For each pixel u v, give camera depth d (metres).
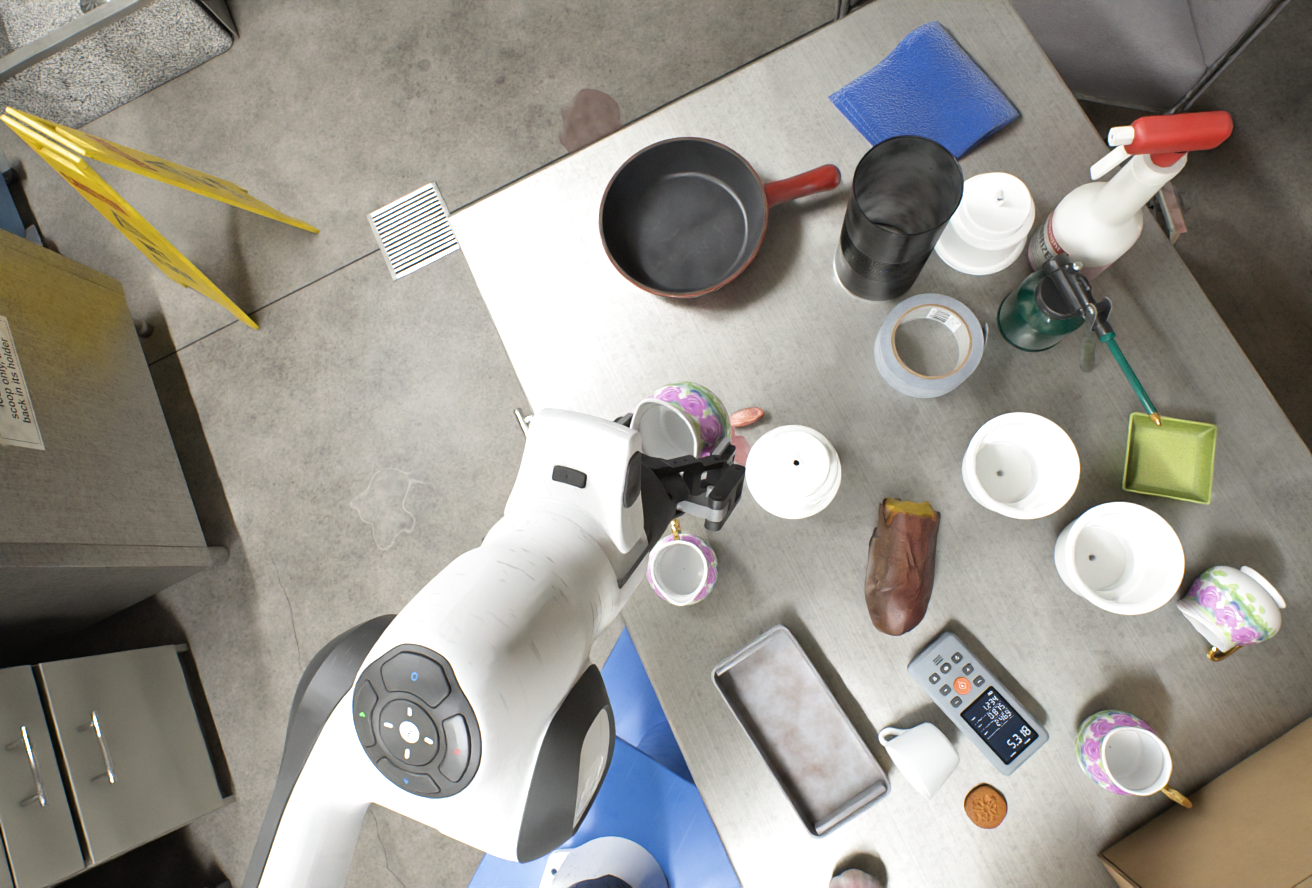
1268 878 0.635
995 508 0.795
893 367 0.874
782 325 0.945
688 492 0.548
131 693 1.680
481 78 2.083
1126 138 0.652
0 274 1.581
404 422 1.948
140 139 2.191
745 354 0.945
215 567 1.949
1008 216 0.852
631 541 0.455
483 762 0.343
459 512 1.891
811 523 0.901
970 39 0.975
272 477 1.969
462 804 0.374
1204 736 0.814
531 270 0.999
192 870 1.830
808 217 0.963
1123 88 1.494
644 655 0.901
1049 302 0.808
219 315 2.066
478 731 0.340
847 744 0.853
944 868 0.825
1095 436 0.877
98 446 1.619
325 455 1.961
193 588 1.947
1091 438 0.878
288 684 1.875
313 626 1.891
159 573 1.672
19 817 1.345
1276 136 1.790
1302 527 0.835
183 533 1.742
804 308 0.945
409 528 1.901
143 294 2.106
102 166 2.193
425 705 0.342
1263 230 1.760
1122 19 1.407
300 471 1.962
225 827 1.837
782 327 0.944
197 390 2.037
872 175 0.821
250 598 1.923
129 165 1.564
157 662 1.786
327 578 1.907
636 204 0.990
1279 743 0.789
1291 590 0.826
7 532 1.327
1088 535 0.851
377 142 2.092
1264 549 0.836
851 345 0.930
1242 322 1.733
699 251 0.969
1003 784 0.831
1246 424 0.859
